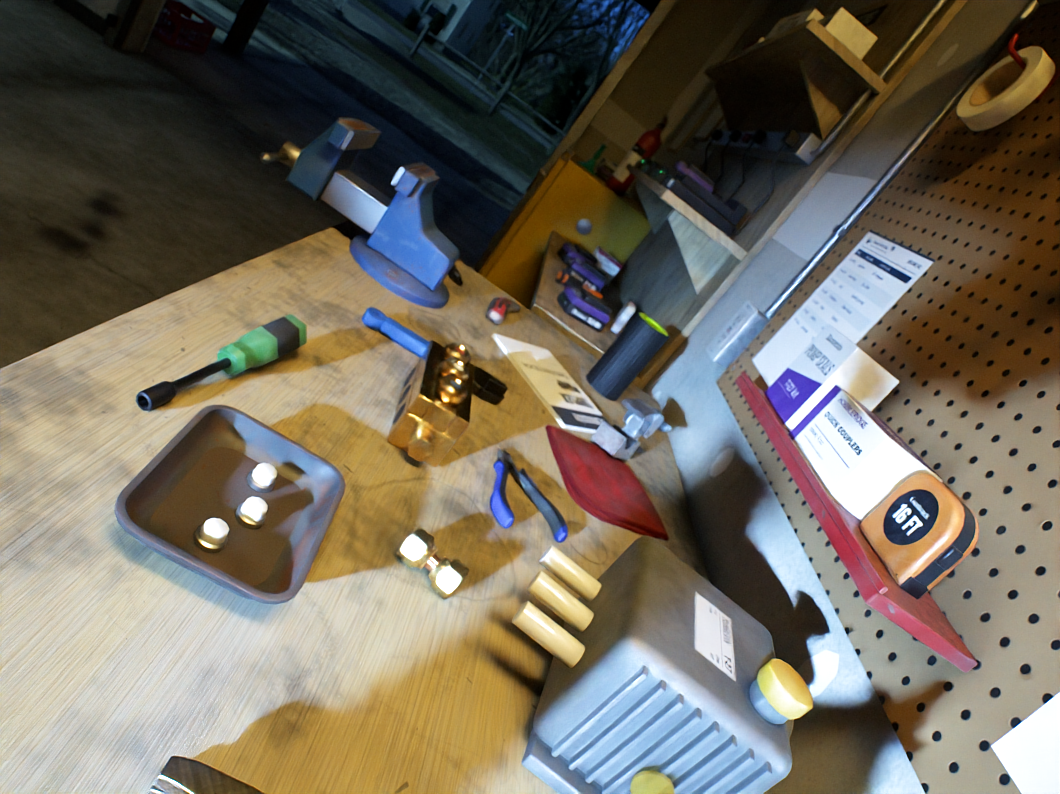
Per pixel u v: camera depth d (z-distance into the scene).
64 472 0.368
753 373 0.994
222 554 0.383
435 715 0.399
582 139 3.845
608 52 19.836
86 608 0.316
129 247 2.227
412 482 0.584
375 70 10.955
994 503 0.489
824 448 0.582
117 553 0.351
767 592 0.702
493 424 0.779
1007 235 0.656
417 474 0.599
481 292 1.175
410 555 0.482
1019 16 0.900
